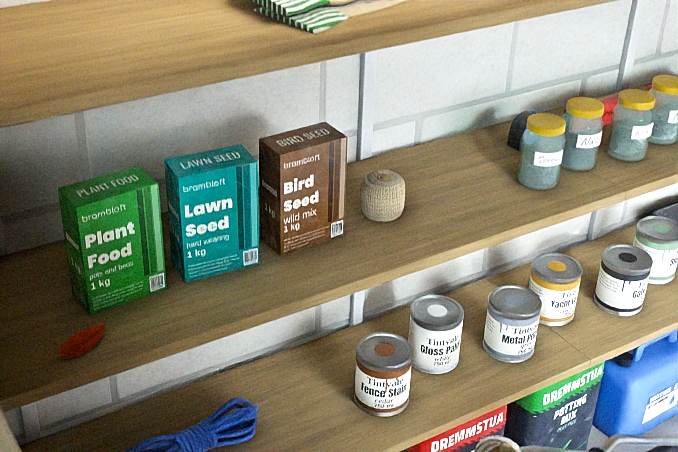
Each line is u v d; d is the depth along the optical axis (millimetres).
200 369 1915
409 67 1839
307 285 1494
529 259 2322
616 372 2355
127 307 1433
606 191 1775
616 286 2088
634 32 2112
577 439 2316
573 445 2316
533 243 2299
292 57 1248
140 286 1443
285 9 1318
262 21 1339
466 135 1959
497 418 2084
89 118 1534
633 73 2203
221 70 1200
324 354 1980
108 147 1576
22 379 1291
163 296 1459
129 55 1220
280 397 1865
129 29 1299
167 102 1595
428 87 1888
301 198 1528
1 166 1494
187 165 1428
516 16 1425
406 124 1905
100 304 1414
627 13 2098
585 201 1741
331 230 1598
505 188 1774
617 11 2078
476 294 2175
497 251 2241
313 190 1535
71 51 1226
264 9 1357
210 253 1486
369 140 1847
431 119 1935
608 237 2398
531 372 1949
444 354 1912
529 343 1961
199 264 1486
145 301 1447
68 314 1415
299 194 1522
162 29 1302
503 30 1924
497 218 1682
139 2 1393
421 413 1837
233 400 1740
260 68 1229
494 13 1399
